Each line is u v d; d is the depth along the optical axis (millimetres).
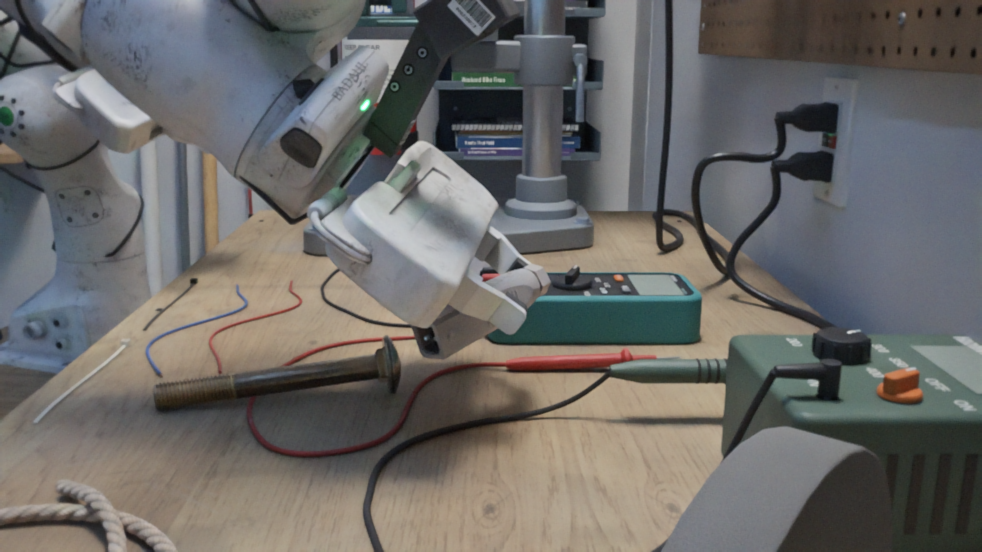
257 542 445
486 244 622
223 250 1049
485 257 626
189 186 1934
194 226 1956
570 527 460
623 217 1255
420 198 571
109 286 1185
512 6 538
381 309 826
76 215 1152
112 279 1186
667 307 726
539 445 552
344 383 621
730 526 184
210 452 541
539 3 1045
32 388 1126
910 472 410
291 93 530
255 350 716
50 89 1068
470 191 641
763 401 451
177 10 525
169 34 521
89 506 461
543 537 451
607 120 1916
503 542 446
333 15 555
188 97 526
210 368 677
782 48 925
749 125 1098
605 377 581
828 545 207
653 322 729
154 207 1863
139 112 803
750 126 1094
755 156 832
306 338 745
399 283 485
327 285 904
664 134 1002
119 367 678
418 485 502
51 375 1169
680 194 1463
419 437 555
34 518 458
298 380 609
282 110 527
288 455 537
